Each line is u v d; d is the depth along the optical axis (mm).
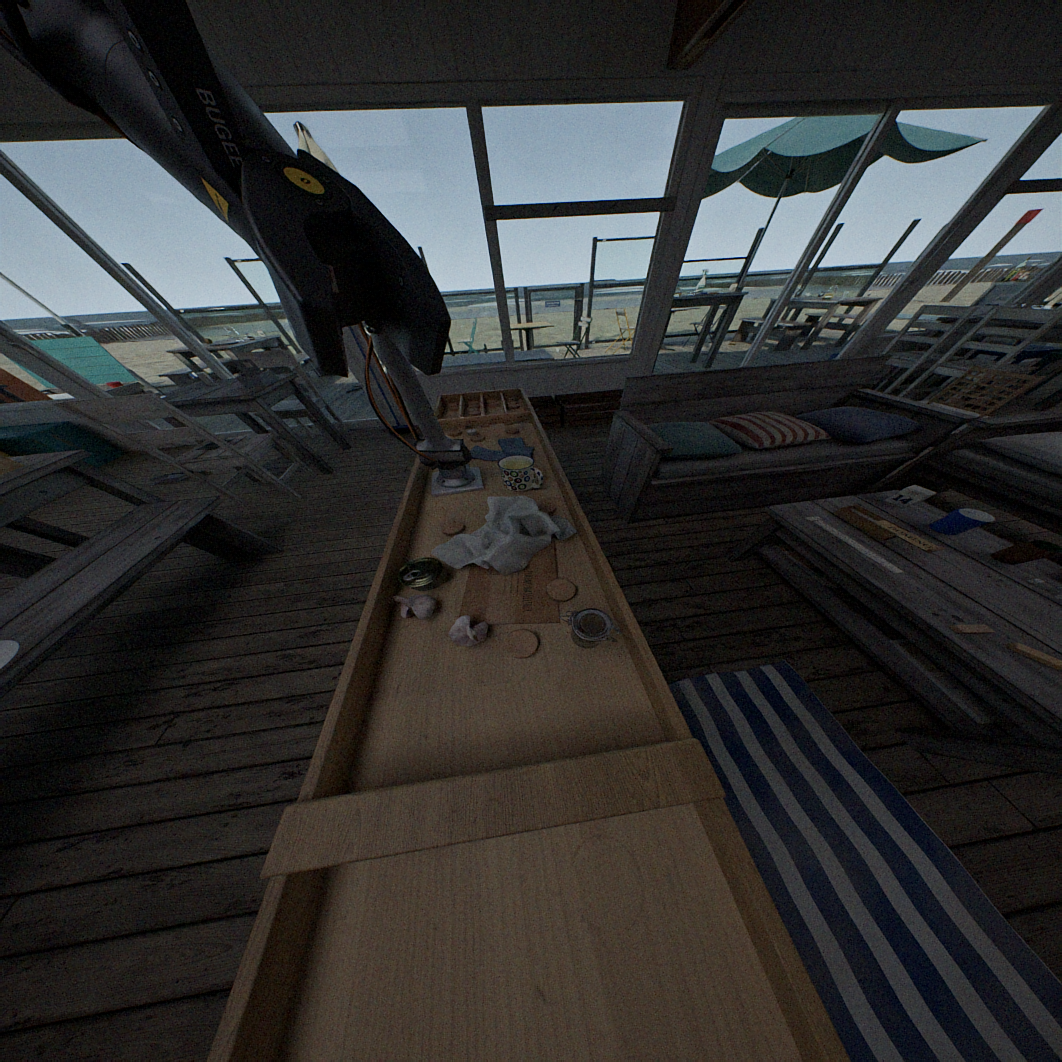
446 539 576
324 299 152
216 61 194
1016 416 1173
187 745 901
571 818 226
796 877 644
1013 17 1412
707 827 251
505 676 368
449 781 247
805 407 1591
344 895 240
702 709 899
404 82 1360
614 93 1458
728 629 1106
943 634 670
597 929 221
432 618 439
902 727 847
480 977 208
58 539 1398
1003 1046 495
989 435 1238
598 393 2887
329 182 160
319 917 232
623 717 327
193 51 118
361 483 2109
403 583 450
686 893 232
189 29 114
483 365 2576
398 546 522
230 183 157
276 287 158
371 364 2423
